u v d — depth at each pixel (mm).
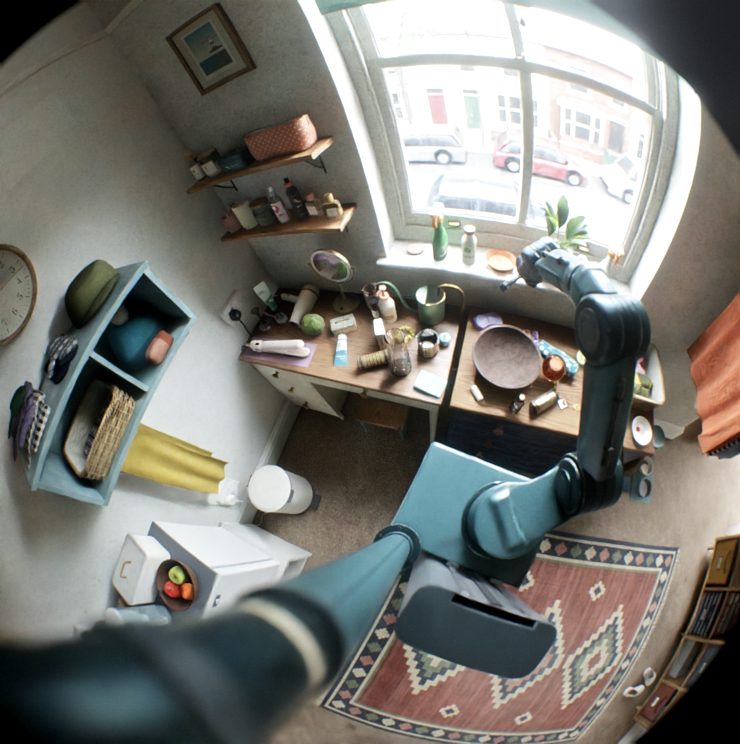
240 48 347
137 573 742
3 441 448
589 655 663
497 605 231
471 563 413
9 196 284
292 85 483
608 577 883
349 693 1035
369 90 531
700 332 452
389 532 478
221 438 1379
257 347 1257
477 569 404
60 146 347
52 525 598
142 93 462
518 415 837
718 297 292
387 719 875
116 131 484
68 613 569
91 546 745
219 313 1187
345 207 854
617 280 701
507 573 382
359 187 789
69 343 516
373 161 756
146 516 1005
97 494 591
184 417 1144
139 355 725
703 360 387
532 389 855
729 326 231
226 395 1356
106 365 571
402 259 1022
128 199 658
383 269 1118
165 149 681
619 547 934
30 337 507
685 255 332
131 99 446
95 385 712
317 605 84
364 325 1187
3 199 270
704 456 793
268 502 1372
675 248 350
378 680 1049
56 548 597
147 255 809
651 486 954
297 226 877
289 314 1347
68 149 378
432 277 1050
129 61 313
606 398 252
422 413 1717
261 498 1388
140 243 767
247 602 77
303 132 554
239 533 1363
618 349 221
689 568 528
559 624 883
